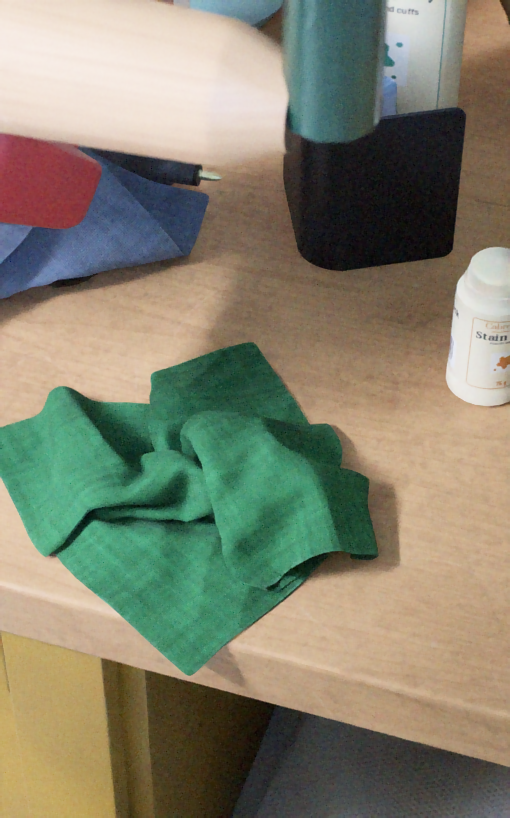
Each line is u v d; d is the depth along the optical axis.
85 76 0.308
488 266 0.925
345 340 1.012
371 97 0.303
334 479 0.899
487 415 0.971
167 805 1.063
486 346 0.943
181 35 0.306
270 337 1.014
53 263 1.019
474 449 0.953
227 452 0.898
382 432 0.961
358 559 0.897
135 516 0.901
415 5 1.055
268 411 0.969
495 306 0.928
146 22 0.308
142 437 0.954
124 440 0.952
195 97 0.304
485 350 0.945
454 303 0.950
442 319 1.025
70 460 0.913
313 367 0.997
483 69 1.202
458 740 0.855
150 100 0.306
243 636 0.864
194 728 1.084
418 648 0.859
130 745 0.995
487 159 1.132
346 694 0.858
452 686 0.843
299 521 0.884
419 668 0.851
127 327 1.019
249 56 0.306
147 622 0.869
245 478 0.889
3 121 0.319
